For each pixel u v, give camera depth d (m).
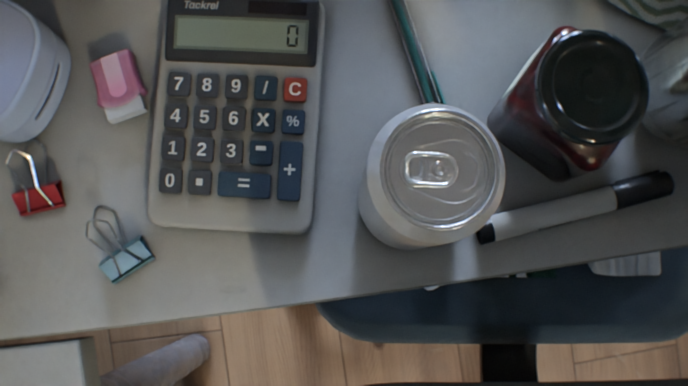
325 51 0.505
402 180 0.344
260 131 0.482
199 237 0.493
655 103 0.459
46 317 0.487
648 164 0.501
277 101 0.489
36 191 0.480
